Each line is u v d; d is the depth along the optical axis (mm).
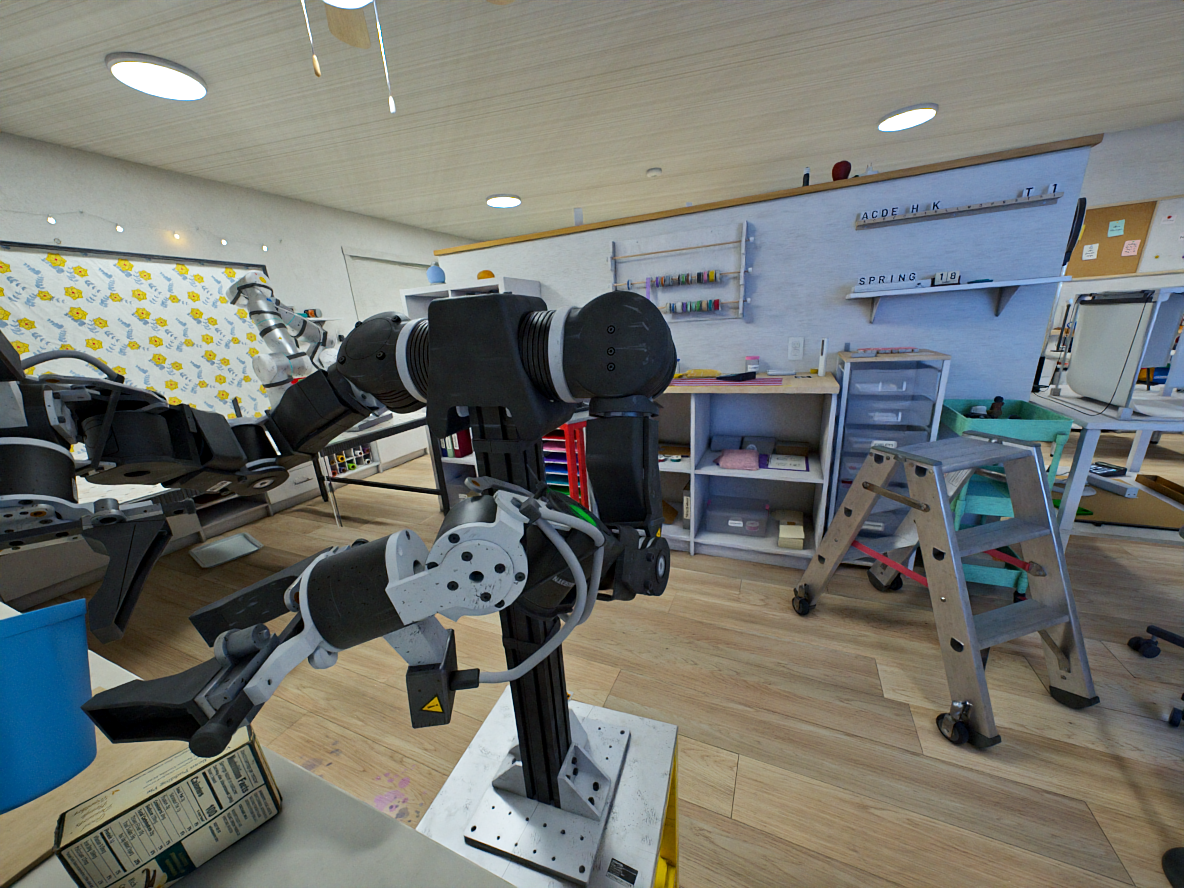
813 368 2133
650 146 3194
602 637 1726
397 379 502
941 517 1203
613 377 410
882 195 1897
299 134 2665
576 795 650
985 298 1861
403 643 261
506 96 2384
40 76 1982
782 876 962
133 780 334
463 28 1835
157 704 194
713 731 1305
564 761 674
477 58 2040
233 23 1728
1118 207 3689
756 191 4553
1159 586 1815
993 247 1805
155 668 1726
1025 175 1708
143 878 325
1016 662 1484
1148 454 3249
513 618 581
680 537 2282
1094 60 2449
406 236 4947
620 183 3989
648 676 1523
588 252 2494
